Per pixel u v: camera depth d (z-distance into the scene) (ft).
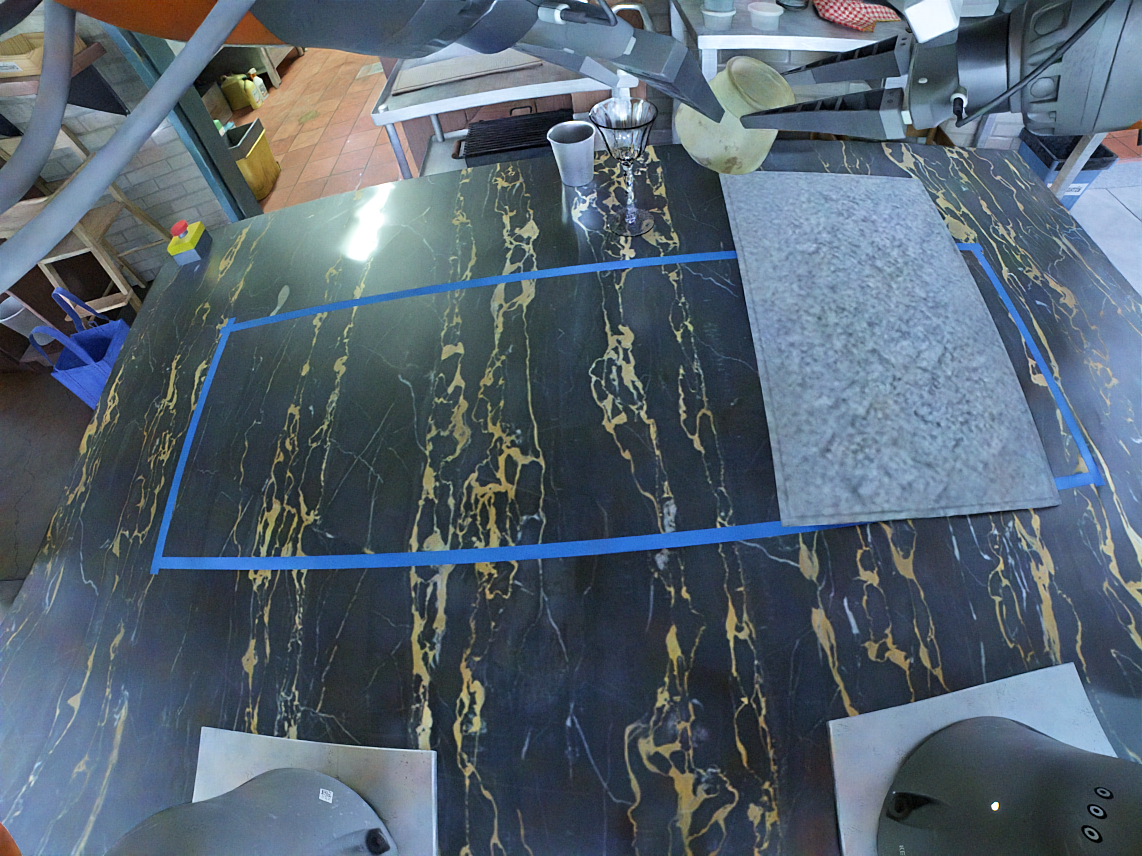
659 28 5.596
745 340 2.548
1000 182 3.046
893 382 2.339
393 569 2.165
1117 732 1.511
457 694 1.898
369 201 3.448
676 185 3.174
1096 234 6.481
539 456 2.356
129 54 5.110
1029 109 0.892
